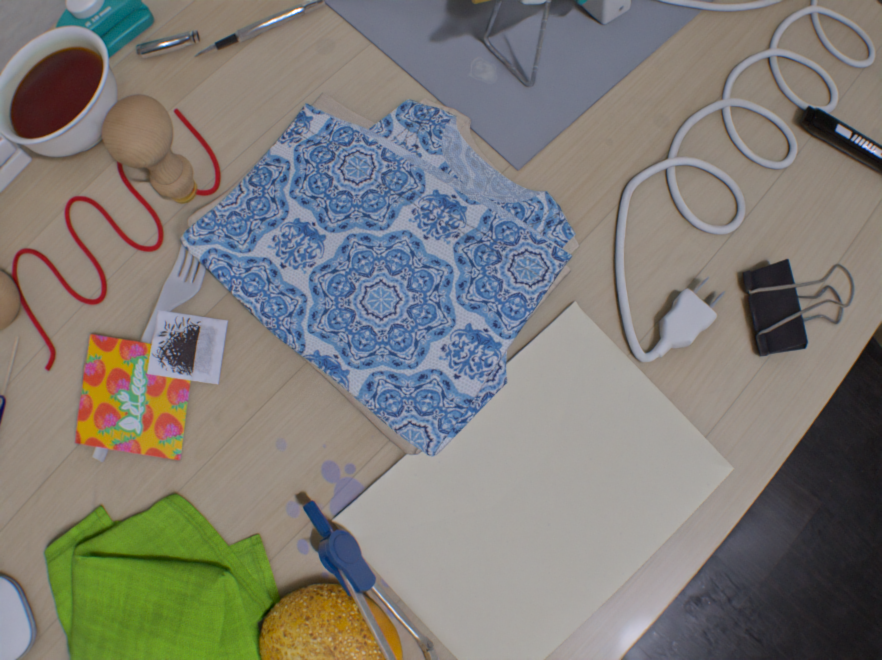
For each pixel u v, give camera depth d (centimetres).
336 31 47.2
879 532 109.8
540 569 37.4
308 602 34.5
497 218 42.1
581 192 44.0
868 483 112.2
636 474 38.9
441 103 45.6
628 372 40.6
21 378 40.0
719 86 46.5
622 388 40.3
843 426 115.0
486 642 36.3
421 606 36.8
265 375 40.5
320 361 38.5
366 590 34.9
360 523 37.9
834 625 105.4
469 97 45.6
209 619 35.0
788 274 40.1
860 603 106.3
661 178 44.4
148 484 38.5
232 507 38.3
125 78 46.1
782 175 44.7
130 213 43.2
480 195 42.6
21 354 40.4
